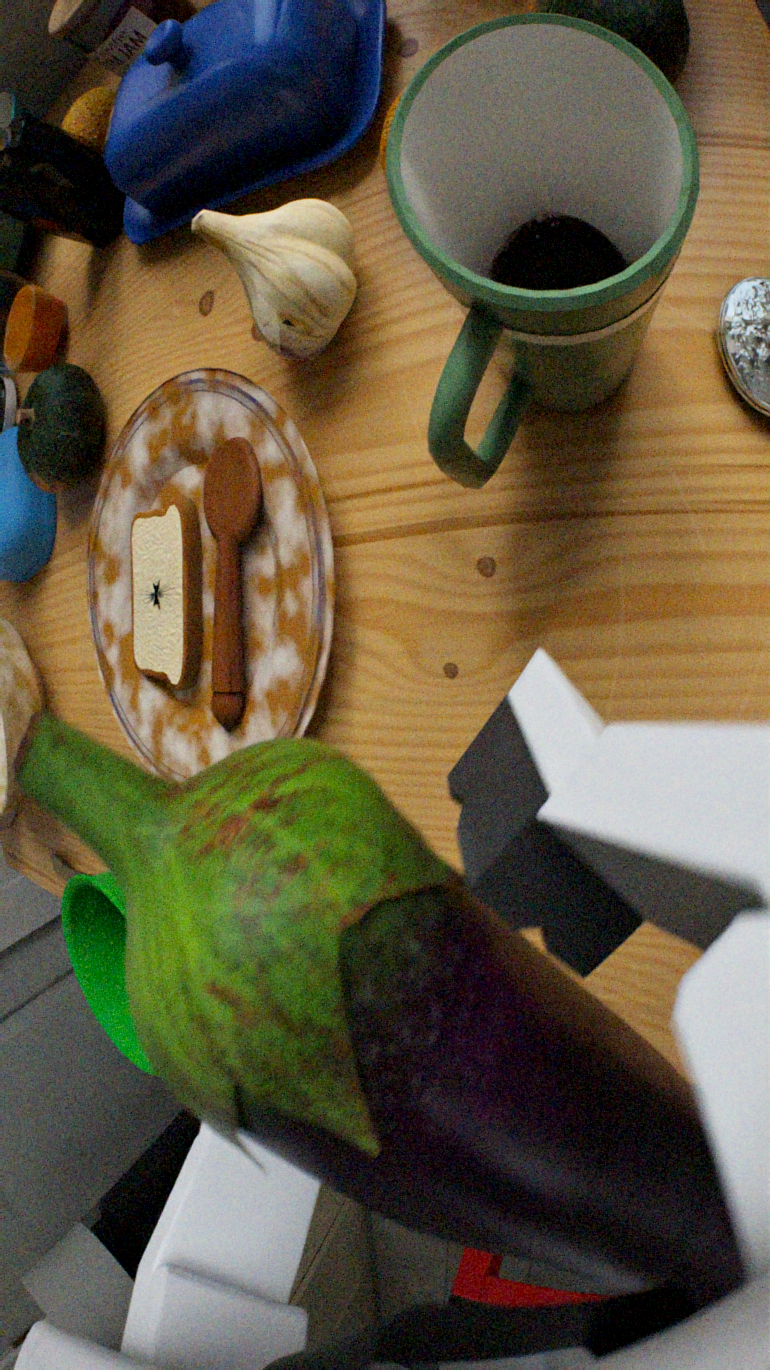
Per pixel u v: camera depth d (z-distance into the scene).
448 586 0.203
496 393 0.179
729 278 0.124
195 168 0.195
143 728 0.285
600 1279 0.057
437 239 0.108
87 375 0.264
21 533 0.306
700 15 0.088
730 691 0.154
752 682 0.148
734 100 0.097
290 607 0.223
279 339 0.184
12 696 0.307
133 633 0.273
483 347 0.101
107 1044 0.994
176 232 0.239
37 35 0.222
